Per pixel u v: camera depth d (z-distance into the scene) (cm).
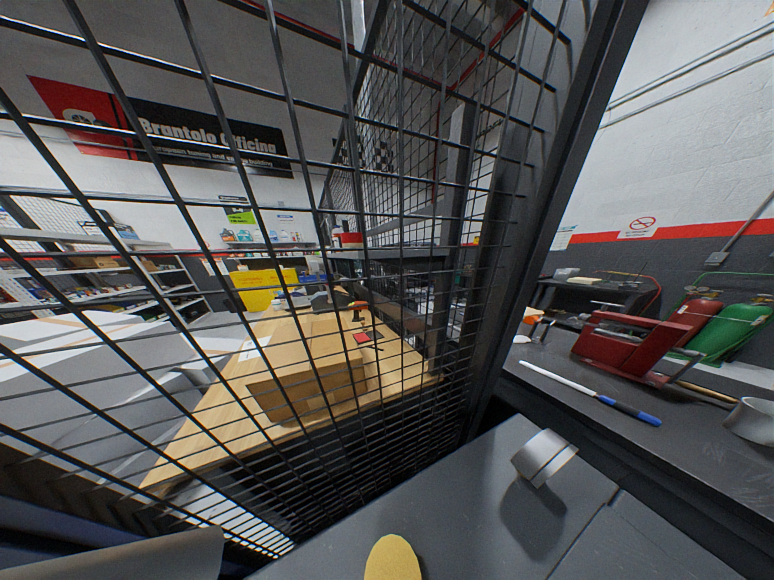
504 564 22.9
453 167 32.4
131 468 68.1
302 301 147.6
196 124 255.4
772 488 31.3
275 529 40.3
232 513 77.0
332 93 297.3
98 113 221.6
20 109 202.2
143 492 22.7
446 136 380.2
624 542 24.0
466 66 310.1
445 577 22.1
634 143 184.2
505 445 36.7
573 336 86.9
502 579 21.8
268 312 134.8
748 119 138.1
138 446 71.4
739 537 33.0
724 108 144.3
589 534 24.7
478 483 30.9
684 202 168.6
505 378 68.0
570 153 24.5
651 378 56.8
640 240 195.6
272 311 137.0
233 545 37.2
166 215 281.3
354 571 22.7
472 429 62.1
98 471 19.3
